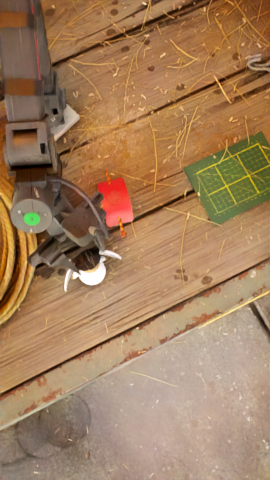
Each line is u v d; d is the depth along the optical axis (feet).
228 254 3.765
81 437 6.337
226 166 3.889
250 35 4.134
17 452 6.299
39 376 3.584
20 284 3.608
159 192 3.856
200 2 4.195
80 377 3.579
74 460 6.282
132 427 6.364
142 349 3.620
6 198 3.739
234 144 3.926
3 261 3.656
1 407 3.536
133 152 3.921
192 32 4.138
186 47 4.110
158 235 3.793
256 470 6.265
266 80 4.050
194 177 3.870
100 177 3.879
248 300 3.749
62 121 3.877
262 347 6.570
